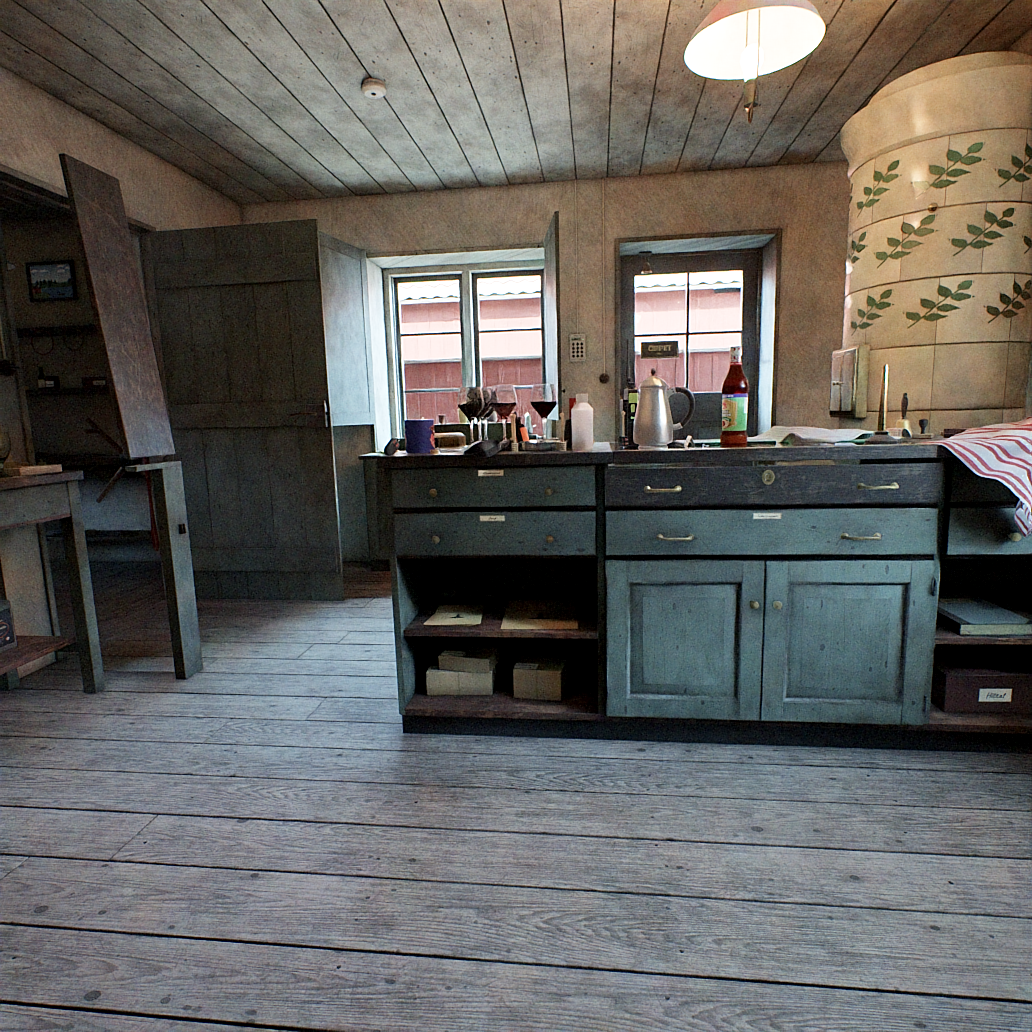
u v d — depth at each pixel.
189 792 1.838
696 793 1.765
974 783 1.774
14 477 2.196
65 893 1.455
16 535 2.700
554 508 1.935
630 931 1.304
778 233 4.039
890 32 2.587
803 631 1.885
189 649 2.668
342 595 3.662
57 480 2.346
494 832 1.625
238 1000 1.174
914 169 2.306
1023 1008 1.115
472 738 2.098
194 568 3.763
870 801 1.707
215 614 3.530
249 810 1.745
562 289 4.258
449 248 4.294
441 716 2.118
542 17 2.425
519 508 1.948
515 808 1.720
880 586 1.845
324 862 1.533
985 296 2.276
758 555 1.885
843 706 1.904
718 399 4.603
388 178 4.018
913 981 1.173
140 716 2.325
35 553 2.790
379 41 2.549
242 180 3.982
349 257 4.120
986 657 2.064
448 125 3.308
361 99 3.009
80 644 2.509
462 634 2.060
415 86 2.905
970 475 1.763
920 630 1.843
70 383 4.781
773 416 4.212
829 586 1.862
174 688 2.562
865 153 2.453
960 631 1.889
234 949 1.288
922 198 2.301
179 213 3.774
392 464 1.941
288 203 4.385
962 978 1.176
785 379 4.179
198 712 2.345
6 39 2.466
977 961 1.211
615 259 4.178
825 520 1.828
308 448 3.555
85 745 2.126
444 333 4.773
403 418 4.906
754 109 3.224
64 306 4.693
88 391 4.597
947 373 2.338
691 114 3.260
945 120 2.226
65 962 1.268
